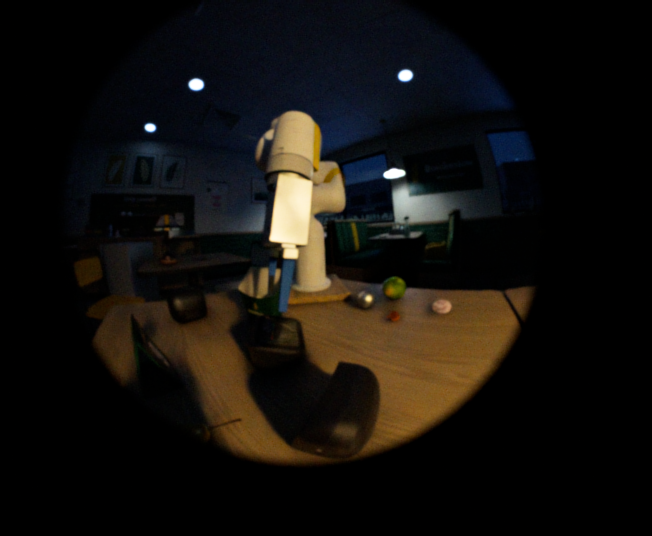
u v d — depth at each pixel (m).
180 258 1.084
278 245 0.209
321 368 0.177
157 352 0.124
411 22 0.550
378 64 1.253
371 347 0.207
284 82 1.648
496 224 1.501
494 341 0.091
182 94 1.441
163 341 0.187
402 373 0.133
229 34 0.815
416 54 0.937
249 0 0.480
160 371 0.115
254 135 2.916
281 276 0.179
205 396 0.104
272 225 0.190
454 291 0.308
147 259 0.932
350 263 2.355
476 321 0.161
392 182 2.966
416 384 0.105
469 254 1.877
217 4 0.431
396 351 0.182
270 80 1.588
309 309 0.377
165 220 0.950
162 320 0.254
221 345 0.221
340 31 0.881
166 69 0.942
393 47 0.949
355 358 0.189
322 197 0.473
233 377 0.151
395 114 2.204
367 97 1.897
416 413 0.064
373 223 3.339
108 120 1.105
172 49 0.726
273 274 0.272
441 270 1.442
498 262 0.433
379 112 2.222
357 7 0.563
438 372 0.107
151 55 0.650
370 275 2.403
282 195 0.200
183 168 2.664
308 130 0.253
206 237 2.959
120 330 0.156
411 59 1.036
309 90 1.823
